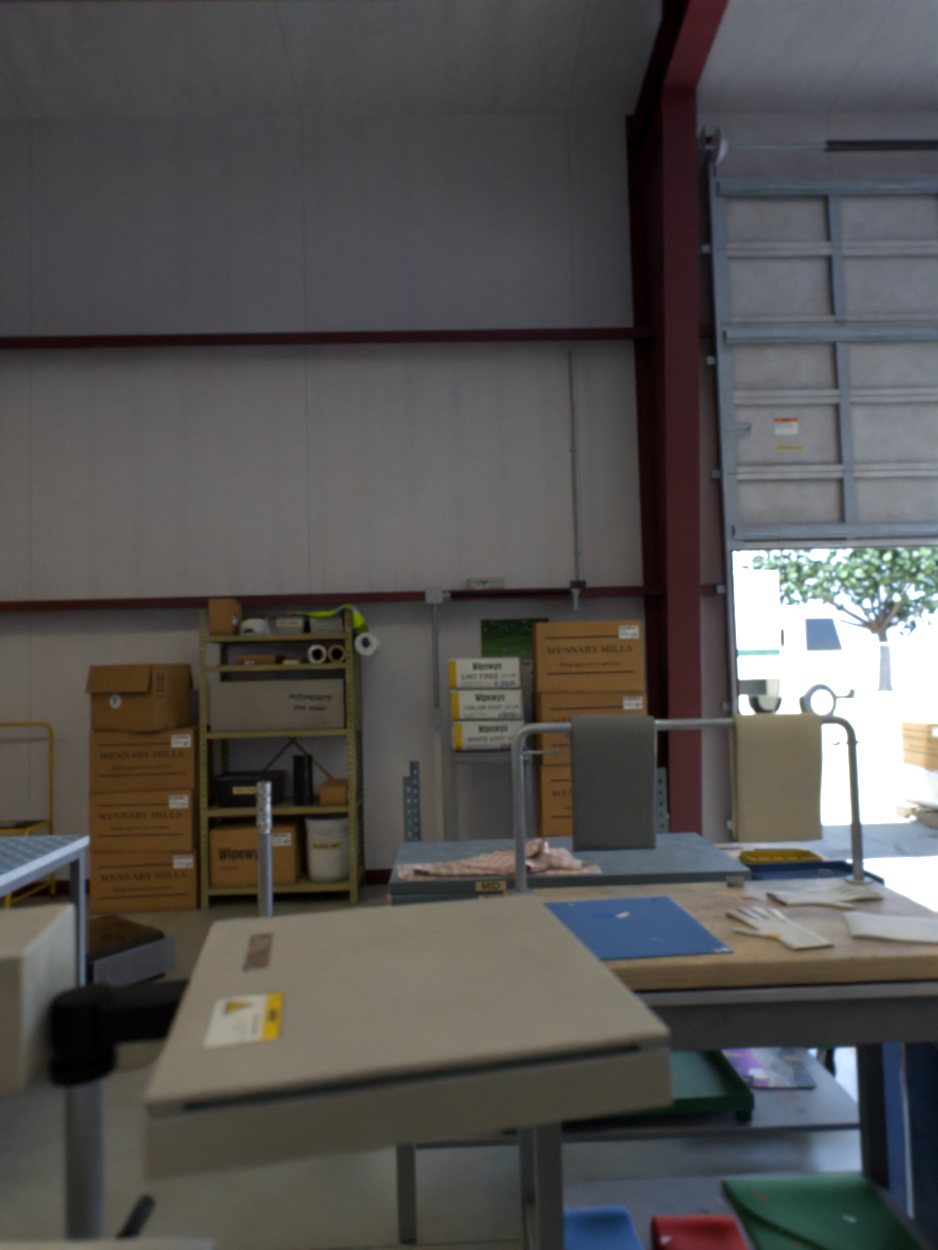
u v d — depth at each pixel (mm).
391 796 5154
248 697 4717
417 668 5203
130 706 4652
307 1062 684
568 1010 773
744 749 1827
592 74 5110
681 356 4599
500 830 5162
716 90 5265
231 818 5050
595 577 5266
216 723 4704
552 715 4508
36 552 5174
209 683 5161
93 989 849
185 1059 695
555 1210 1359
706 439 5336
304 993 831
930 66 5126
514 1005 787
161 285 5290
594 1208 1587
